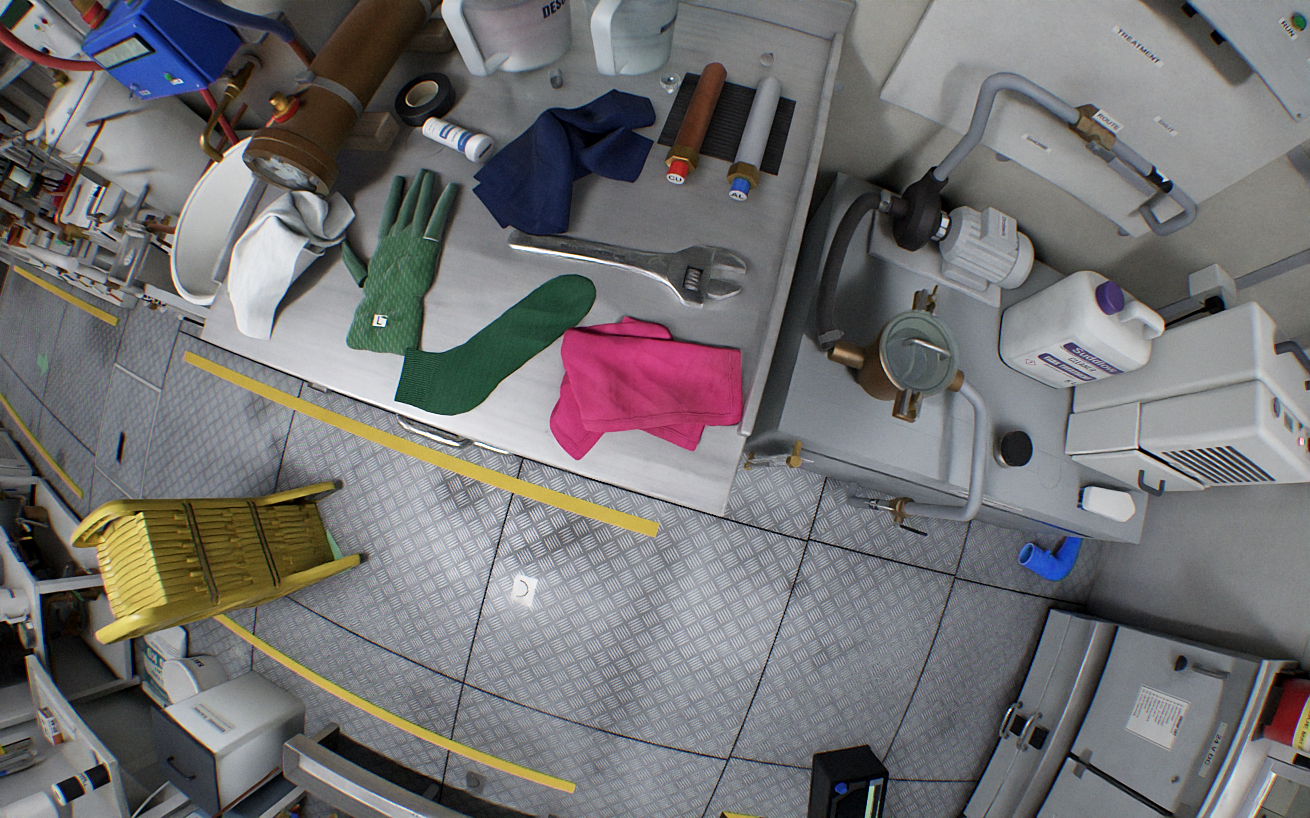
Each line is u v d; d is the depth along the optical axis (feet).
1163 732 2.209
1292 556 1.815
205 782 2.586
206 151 1.779
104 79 1.494
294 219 1.516
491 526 4.541
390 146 1.785
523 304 1.710
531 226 1.732
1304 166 0.775
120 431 4.588
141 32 0.862
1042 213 2.422
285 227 1.477
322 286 1.728
